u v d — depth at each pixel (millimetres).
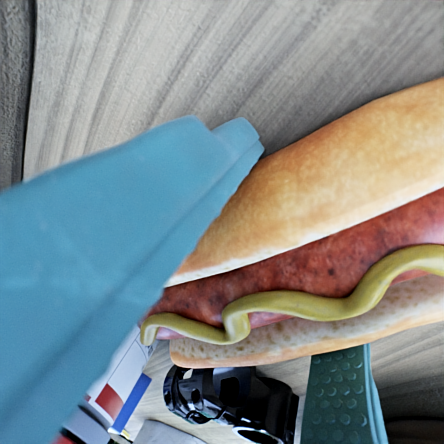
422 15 52
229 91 80
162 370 205
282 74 72
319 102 73
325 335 57
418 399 122
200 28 72
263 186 55
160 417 323
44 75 99
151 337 73
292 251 57
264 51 70
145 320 72
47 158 125
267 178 56
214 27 71
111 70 88
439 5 51
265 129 83
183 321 66
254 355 67
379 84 63
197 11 69
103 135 104
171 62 81
